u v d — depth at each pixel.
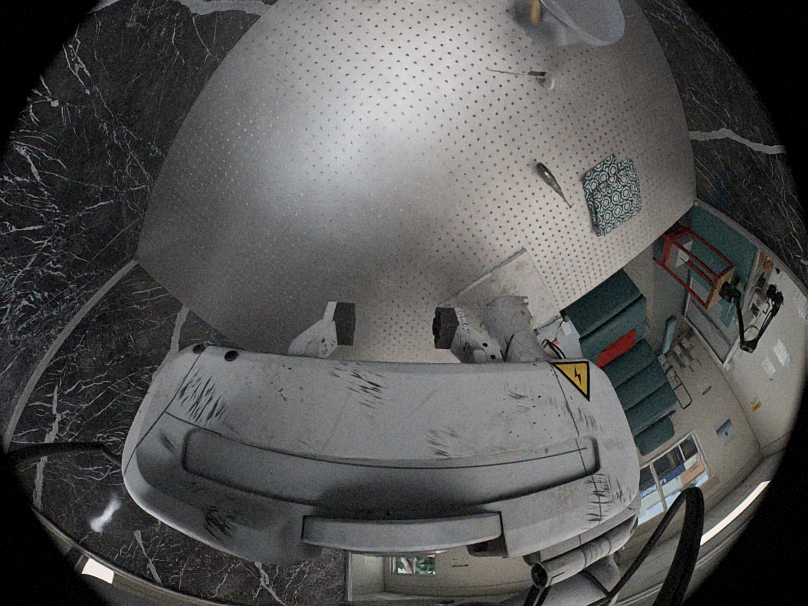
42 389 0.177
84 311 0.391
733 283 0.742
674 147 0.392
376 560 3.167
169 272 0.685
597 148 0.470
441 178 0.566
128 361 0.495
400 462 0.066
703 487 0.830
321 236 0.642
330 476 0.060
